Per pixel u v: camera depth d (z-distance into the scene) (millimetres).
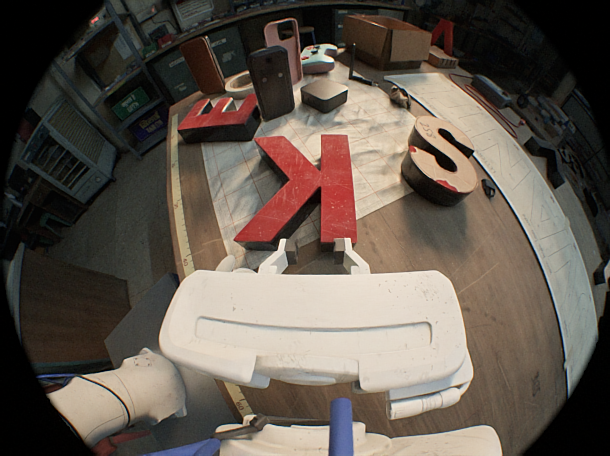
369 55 368
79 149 887
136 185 1358
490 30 1371
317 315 104
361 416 153
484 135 281
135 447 521
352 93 333
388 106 314
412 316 96
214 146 301
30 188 691
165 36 716
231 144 298
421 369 72
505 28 1298
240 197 258
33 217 837
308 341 95
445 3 1128
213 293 118
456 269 204
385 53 326
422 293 106
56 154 755
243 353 86
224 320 105
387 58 340
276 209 202
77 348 420
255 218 200
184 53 259
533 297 170
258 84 236
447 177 204
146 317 343
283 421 59
